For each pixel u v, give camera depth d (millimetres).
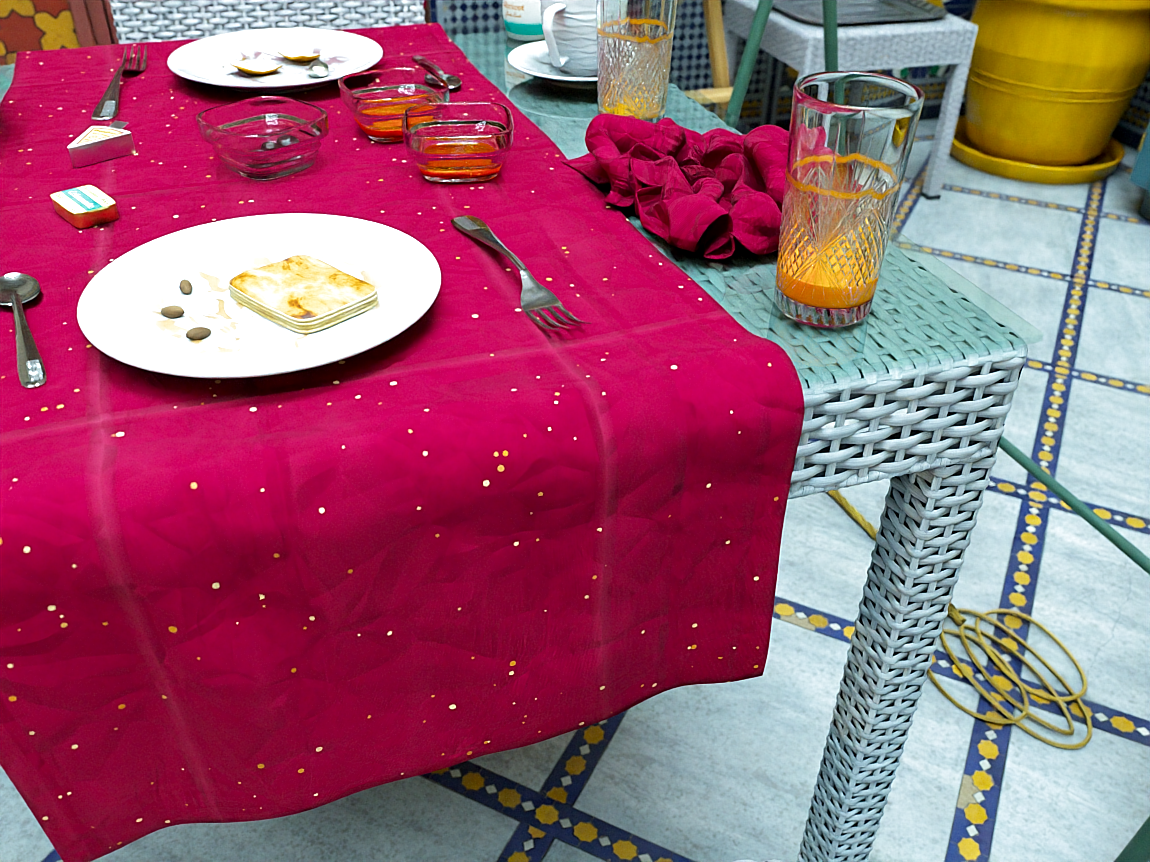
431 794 1201
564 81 945
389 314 573
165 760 548
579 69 975
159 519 457
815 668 1371
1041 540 1597
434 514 502
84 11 2363
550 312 601
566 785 1214
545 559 548
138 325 560
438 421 495
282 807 583
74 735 509
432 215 718
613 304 613
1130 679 1366
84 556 452
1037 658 1394
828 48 1602
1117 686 1355
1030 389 1962
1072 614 1465
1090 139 2815
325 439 483
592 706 625
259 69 971
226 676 508
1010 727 1297
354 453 481
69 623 472
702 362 541
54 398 519
